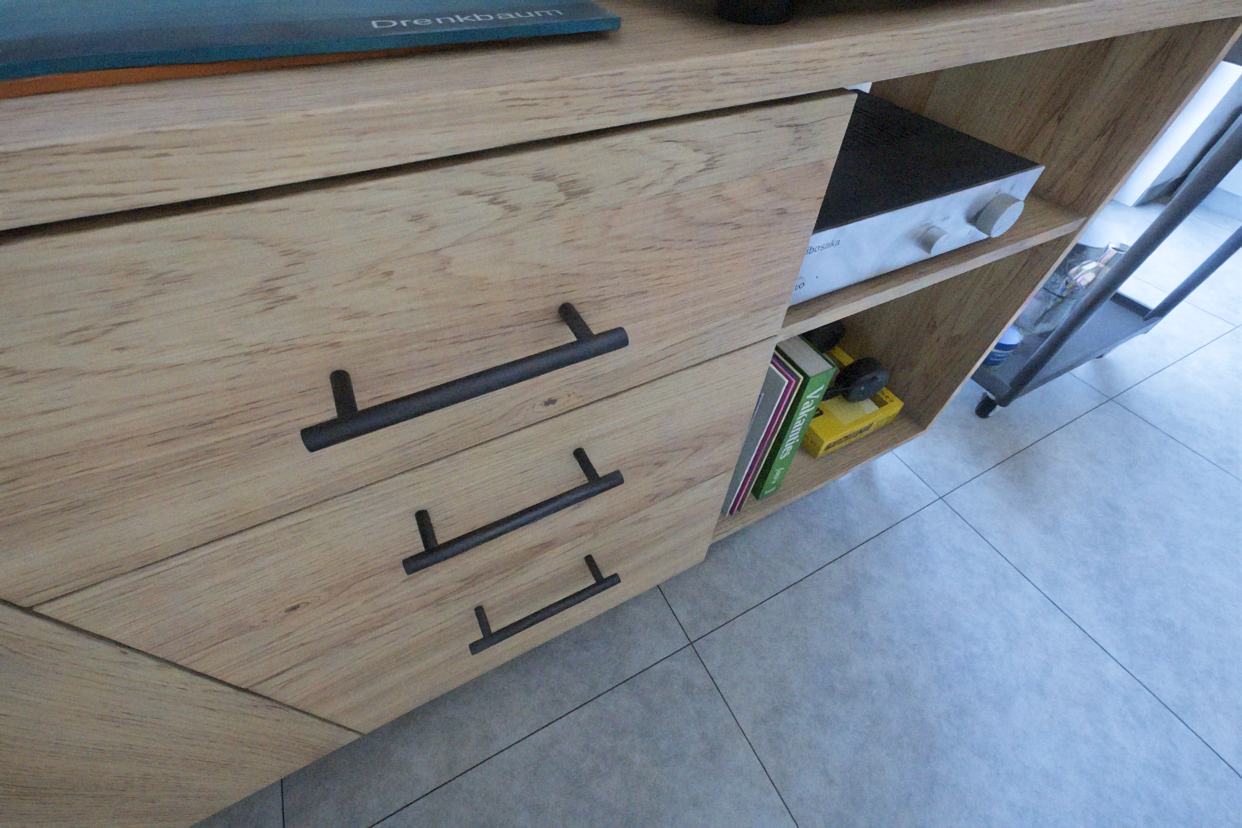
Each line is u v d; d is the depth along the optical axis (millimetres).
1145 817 683
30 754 350
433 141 202
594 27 237
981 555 931
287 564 338
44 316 184
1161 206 1866
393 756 705
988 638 832
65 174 160
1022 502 1009
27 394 198
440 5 245
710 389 441
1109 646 829
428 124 197
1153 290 1510
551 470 411
